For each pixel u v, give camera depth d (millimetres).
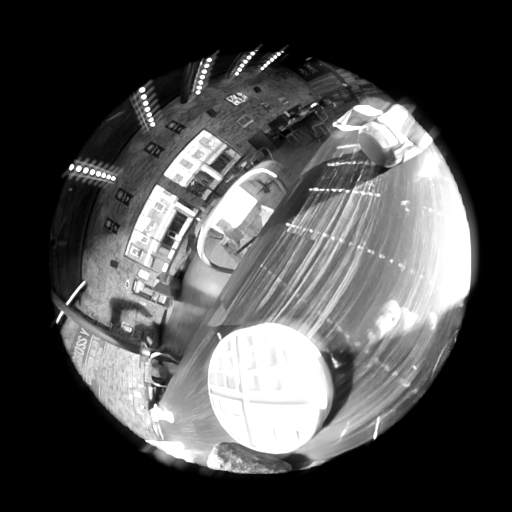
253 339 129
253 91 2888
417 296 58
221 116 3309
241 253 950
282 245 220
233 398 104
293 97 3643
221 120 3427
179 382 279
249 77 2115
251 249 283
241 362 129
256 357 115
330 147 236
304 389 68
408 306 63
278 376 90
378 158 100
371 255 110
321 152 255
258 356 114
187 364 284
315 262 162
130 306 4493
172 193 4156
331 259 147
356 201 144
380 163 104
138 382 2184
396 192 96
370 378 58
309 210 207
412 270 69
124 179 2687
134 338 3866
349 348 90
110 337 1199
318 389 64
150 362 607
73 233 1287
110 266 3475
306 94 3623
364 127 76
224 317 250
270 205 2263
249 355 123
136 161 2649
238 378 116
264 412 74
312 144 2281
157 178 3493
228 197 480
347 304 112
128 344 1476
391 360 53
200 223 2265
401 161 76
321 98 3367
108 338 1144
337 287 128
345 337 98
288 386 79
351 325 100
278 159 3293
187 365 282
